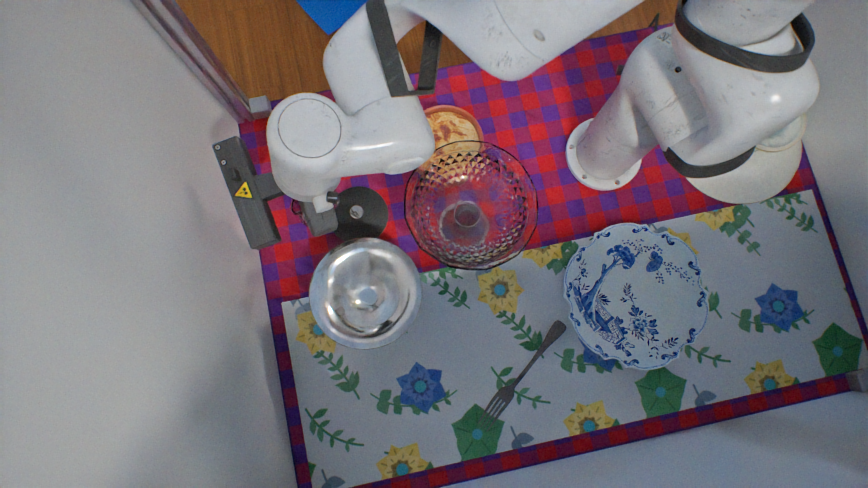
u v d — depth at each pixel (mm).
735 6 463
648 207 900
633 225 863
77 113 438
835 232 893
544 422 838
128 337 443
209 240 670
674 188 906
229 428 610
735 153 579
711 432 795
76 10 470
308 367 847
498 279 875
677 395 848
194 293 592
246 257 806
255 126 915
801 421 751
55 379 348
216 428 575
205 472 529
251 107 893
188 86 712
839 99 831
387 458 826
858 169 823
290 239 883
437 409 839
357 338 714
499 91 932
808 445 649
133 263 476
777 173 886
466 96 930
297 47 1717
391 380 846
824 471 560
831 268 885
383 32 461
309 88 1694
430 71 513
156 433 455
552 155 913
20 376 320
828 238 894
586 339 833
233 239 763
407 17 470
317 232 644
